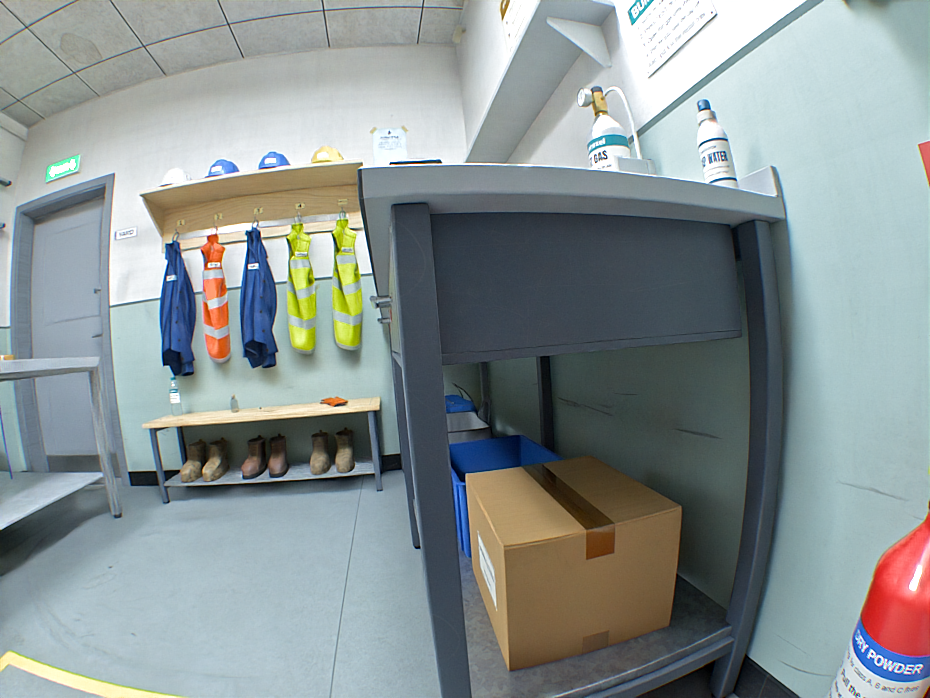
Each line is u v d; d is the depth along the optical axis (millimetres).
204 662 730
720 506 646
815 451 442
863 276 347
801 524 457
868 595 233
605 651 544
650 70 674
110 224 2001
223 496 1960
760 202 447
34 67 1280
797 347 472
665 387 813
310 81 2186
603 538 541
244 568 1220
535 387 1639
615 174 408
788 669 418
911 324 283
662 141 704
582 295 469
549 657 540
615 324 477
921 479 263
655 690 598
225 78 2089
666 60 621
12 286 1851
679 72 599
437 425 406
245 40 1919
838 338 399
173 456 2137
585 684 480
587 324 471
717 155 465
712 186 432
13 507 986
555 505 639
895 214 281
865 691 179
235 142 2131
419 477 404
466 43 2055
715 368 657
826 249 399
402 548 1375
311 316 2108
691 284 495
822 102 338
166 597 985
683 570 746
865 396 358
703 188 429
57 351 2098
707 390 682
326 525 1599
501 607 559
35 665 504
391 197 375
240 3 1591
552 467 838
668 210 453
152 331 2094
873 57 230
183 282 2030
